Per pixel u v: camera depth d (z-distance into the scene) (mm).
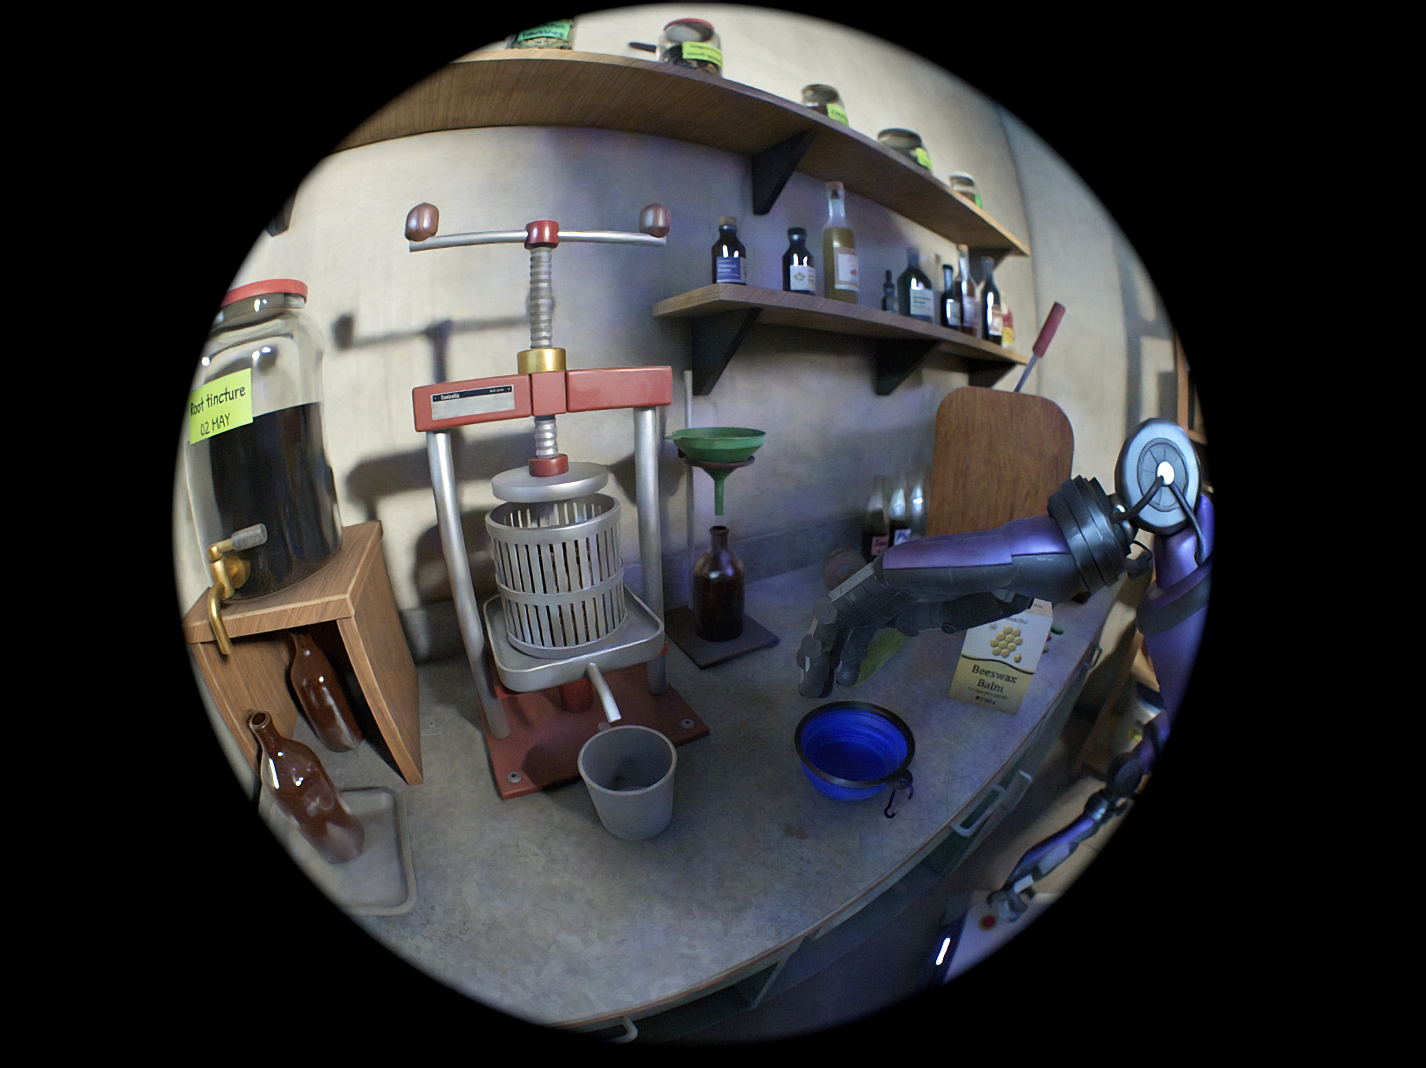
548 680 405
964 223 819
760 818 393
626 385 429
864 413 968
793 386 854
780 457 883
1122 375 1082
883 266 889
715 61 430
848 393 929
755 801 415
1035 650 447
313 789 248
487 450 622
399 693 436
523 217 541
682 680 620
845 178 716
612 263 628
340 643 501
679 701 559
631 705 551
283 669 446
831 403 912
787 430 874
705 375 706
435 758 444
